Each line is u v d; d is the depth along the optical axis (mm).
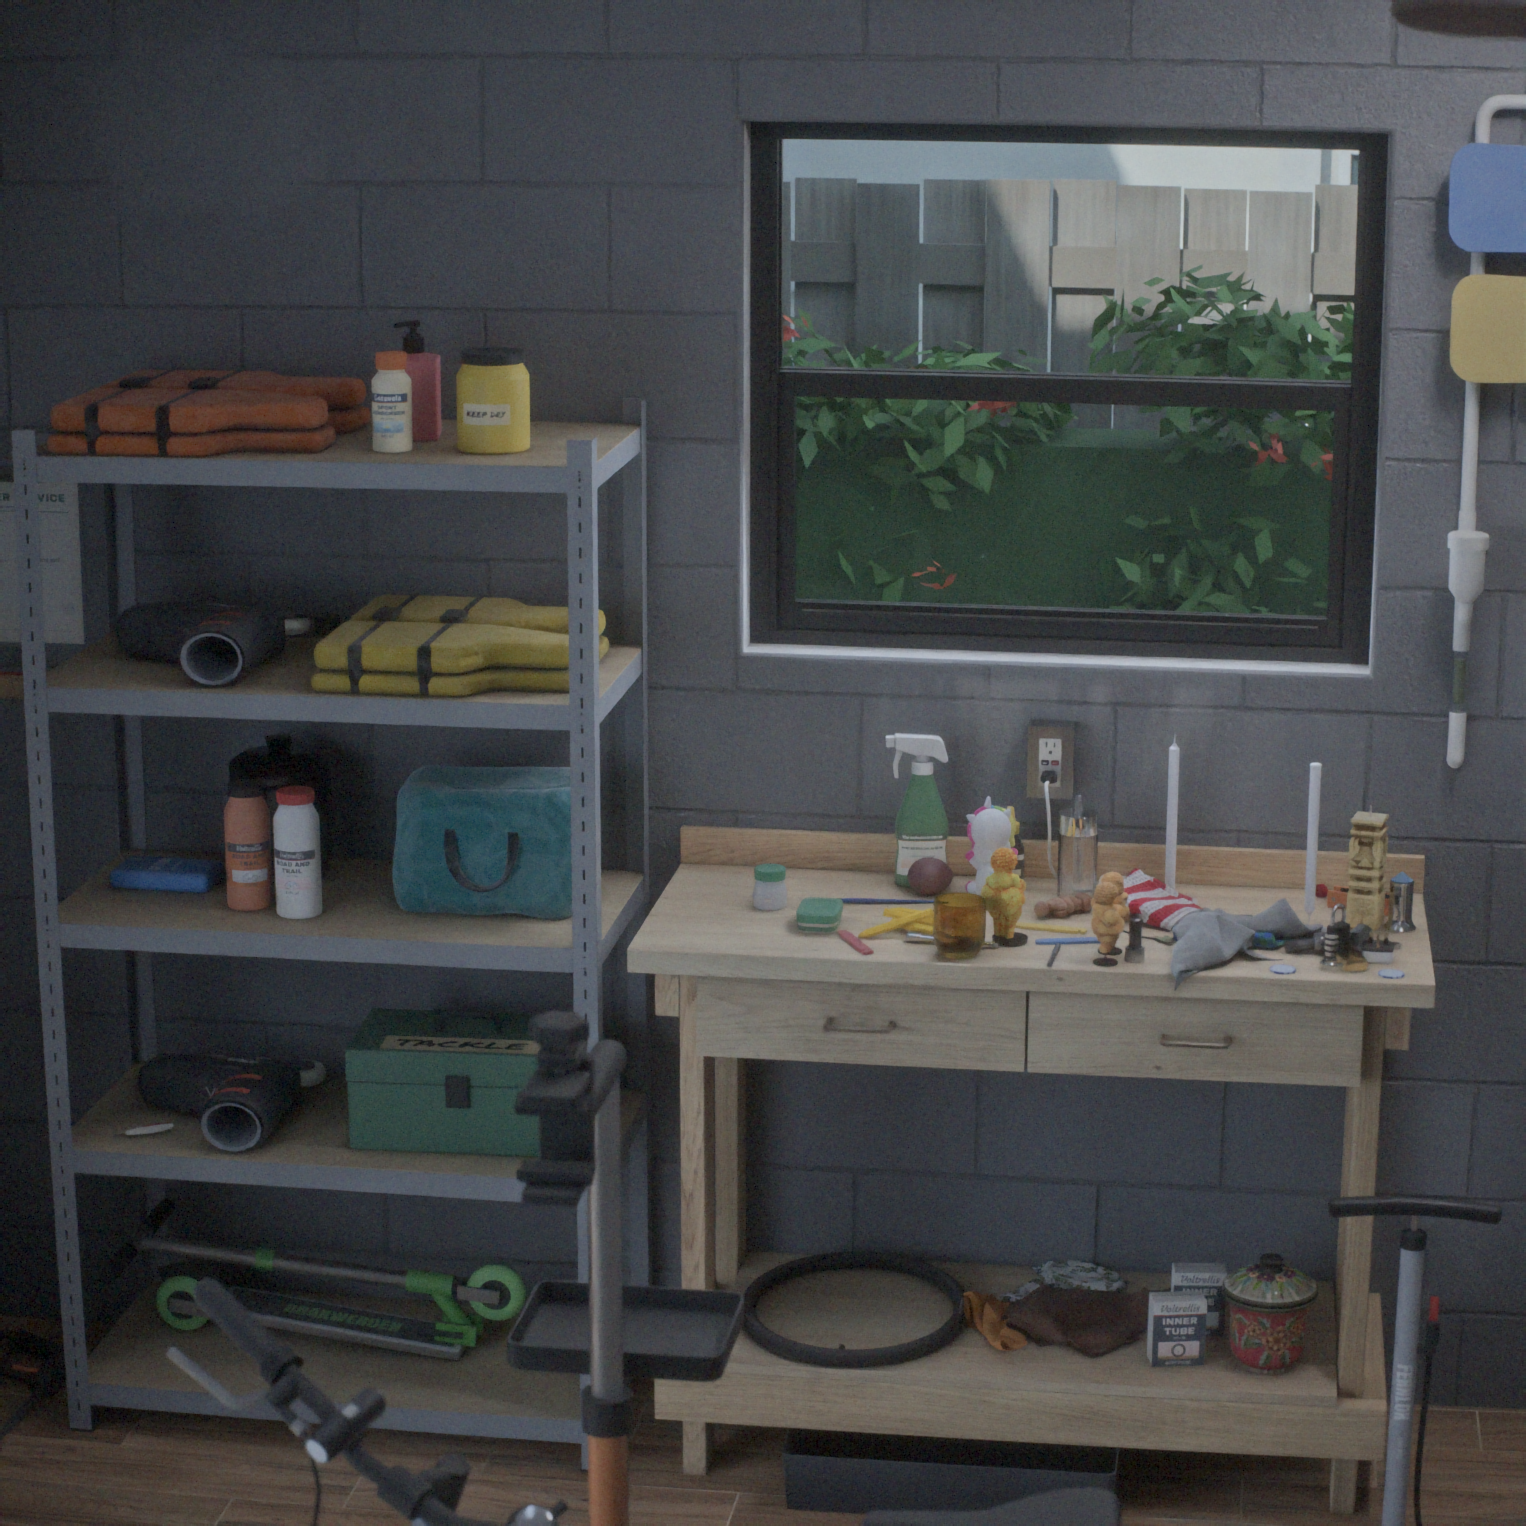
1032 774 5381
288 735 5475
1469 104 5075
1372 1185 5075
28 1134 5849
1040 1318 5346
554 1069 3601
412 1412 5383
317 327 5420
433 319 5390
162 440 5047
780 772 5492
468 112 5300
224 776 5632
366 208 5361
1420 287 5154
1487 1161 5481
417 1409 5382
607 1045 3857
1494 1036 5428
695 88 5240
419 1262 5799
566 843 5258
